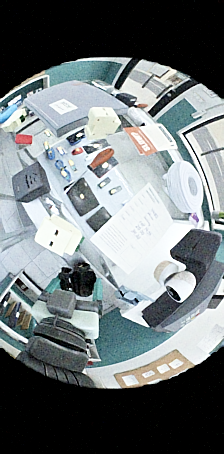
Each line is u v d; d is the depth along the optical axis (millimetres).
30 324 464
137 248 262
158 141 246
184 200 234
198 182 251
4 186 785
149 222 264
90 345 693
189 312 185
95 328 78
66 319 81
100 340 808
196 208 250
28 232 331
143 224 260
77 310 102
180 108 440
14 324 263
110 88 151
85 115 156
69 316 82
